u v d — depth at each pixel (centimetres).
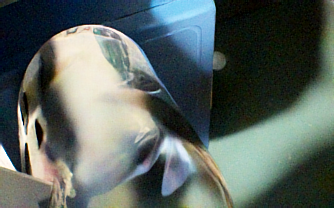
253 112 204.9
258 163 195.5
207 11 48.7
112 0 49.1
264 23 223.4
